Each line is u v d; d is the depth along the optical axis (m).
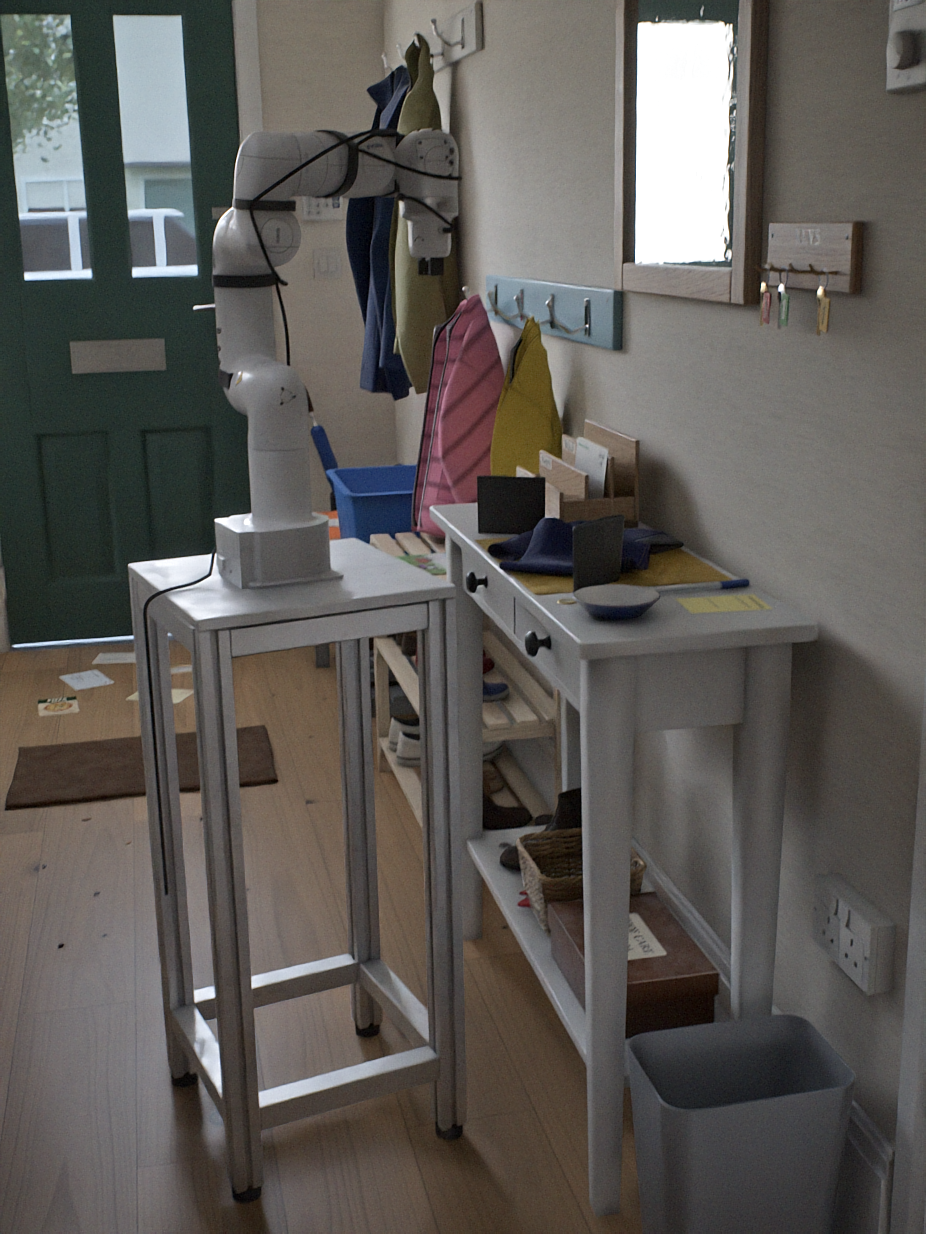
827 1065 1.785
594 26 2.479
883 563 1.636
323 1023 2.424
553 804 3.056
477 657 2.555
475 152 3.381
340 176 1.863
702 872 2.272
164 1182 2.027
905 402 1.563
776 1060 1.861
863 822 1.730
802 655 1.860
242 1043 1.929
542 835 2.391
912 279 1.530
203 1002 2.233
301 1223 1.938
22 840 3.179
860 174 1.622
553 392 2.891
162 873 2.154
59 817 3.300
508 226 3.138
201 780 1.846
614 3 2.372
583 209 2.614
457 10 3.452
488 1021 2.420
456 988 2.051
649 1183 1.771
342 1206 1.970
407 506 3.498
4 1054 2.351
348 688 2.220
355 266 4.104
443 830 1.984
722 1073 1.847
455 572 2.506
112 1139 2.126
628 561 1.978
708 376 2.098
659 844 2.463
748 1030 1.844
